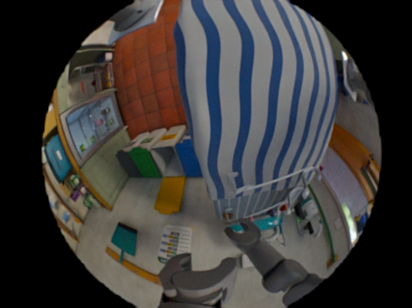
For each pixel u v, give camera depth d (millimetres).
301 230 392
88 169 481
